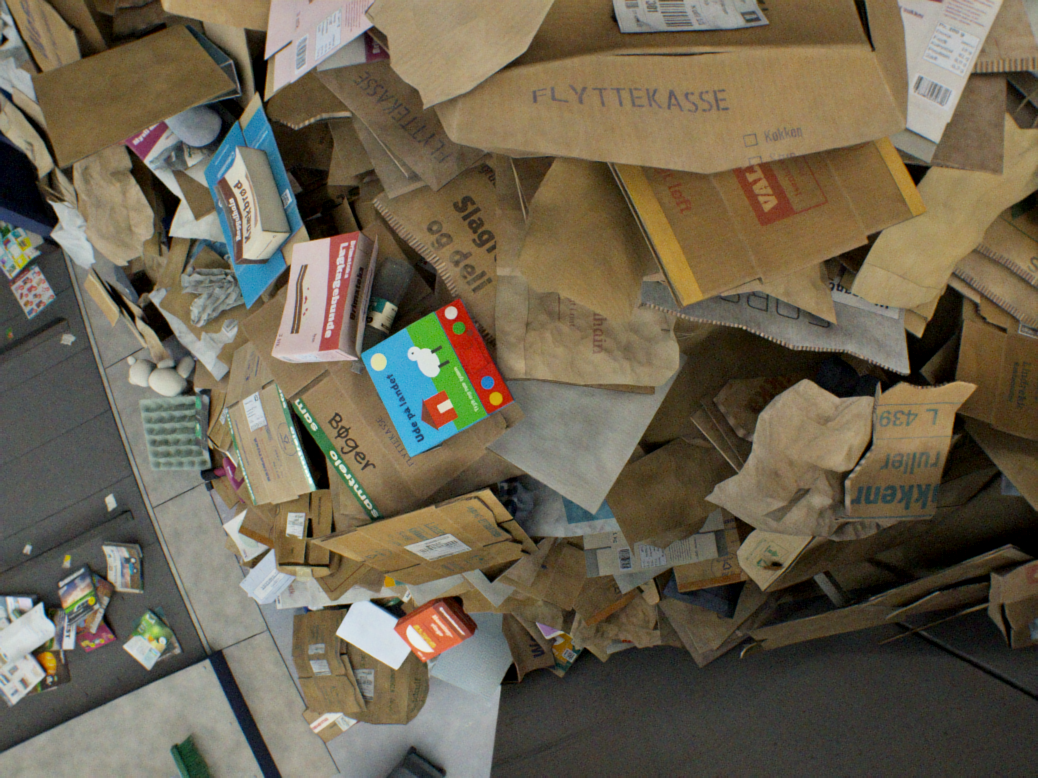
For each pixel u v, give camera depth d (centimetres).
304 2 54.8
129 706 223.9
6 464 245.9
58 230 189.3
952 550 136.1
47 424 247.9
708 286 51.3
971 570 98.3
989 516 125.4
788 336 79.3
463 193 90.9
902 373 76.2
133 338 252.8
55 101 90.9
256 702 235.3
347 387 92.9
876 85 45.2
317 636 220.8
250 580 180.5
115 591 239.7
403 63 44.6
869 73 44.6
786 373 106.6
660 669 174.8
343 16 50.3
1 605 236.3
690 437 116.1
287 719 234.6
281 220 91.8
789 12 44.7
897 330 80.6
